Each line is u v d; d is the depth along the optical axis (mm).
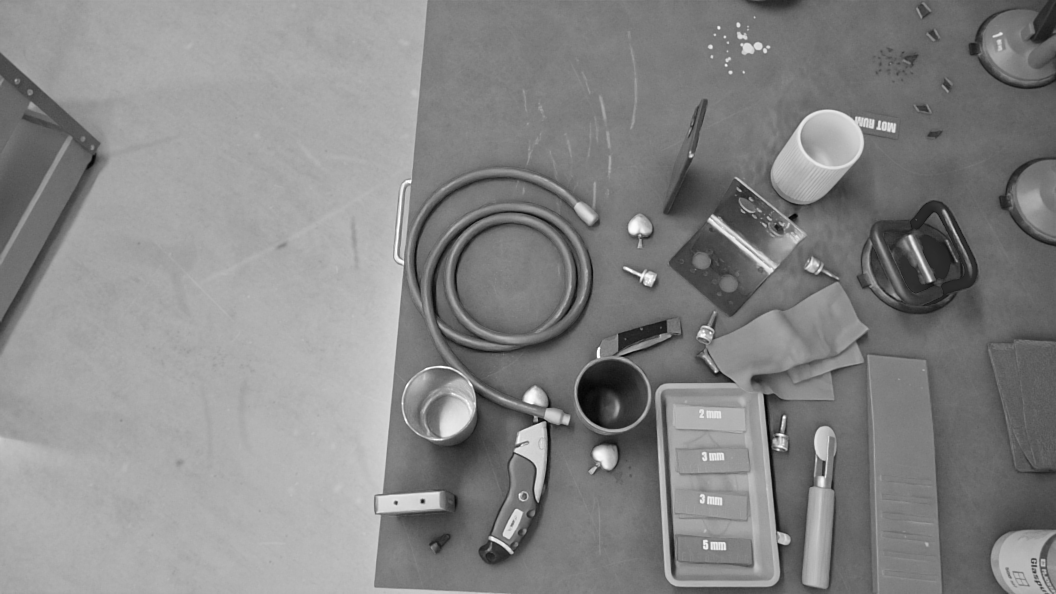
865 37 1061
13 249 1738
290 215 1919
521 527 868
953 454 911
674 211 994
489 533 889
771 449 913
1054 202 967
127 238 1904
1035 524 890
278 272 1879
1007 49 1030
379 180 1944
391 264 1884
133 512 1730
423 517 894
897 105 1033
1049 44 983
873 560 875
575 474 906
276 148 1968
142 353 1827
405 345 949
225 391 1802
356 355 1824
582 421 852
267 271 1880
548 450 914
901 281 898
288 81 2019
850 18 1069
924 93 1038
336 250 1894
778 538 858
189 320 1848
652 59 1054
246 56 2039
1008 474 905
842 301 952
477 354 945
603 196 1000
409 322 956
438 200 989
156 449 1767
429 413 923
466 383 834
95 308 1857
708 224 987
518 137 1024
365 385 1804
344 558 1702
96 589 1688
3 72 1558
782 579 875
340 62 2034
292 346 1830
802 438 917
